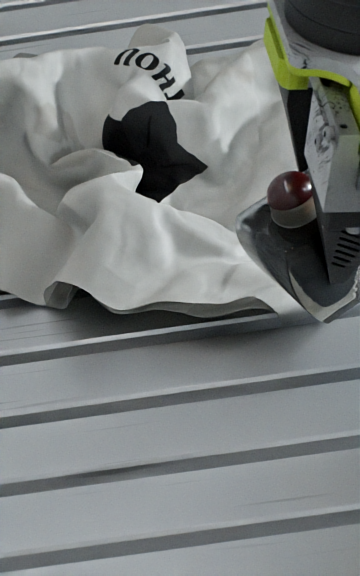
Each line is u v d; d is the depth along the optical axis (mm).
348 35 593
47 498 692
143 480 693
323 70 599
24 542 674
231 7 999
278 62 610
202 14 1001
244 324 768
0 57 985
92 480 706
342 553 647
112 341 770
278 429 706
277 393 724
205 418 718
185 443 707
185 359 750
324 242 638
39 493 695
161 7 1007
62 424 726
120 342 770
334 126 584
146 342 771
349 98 601
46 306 793
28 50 987
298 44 602
